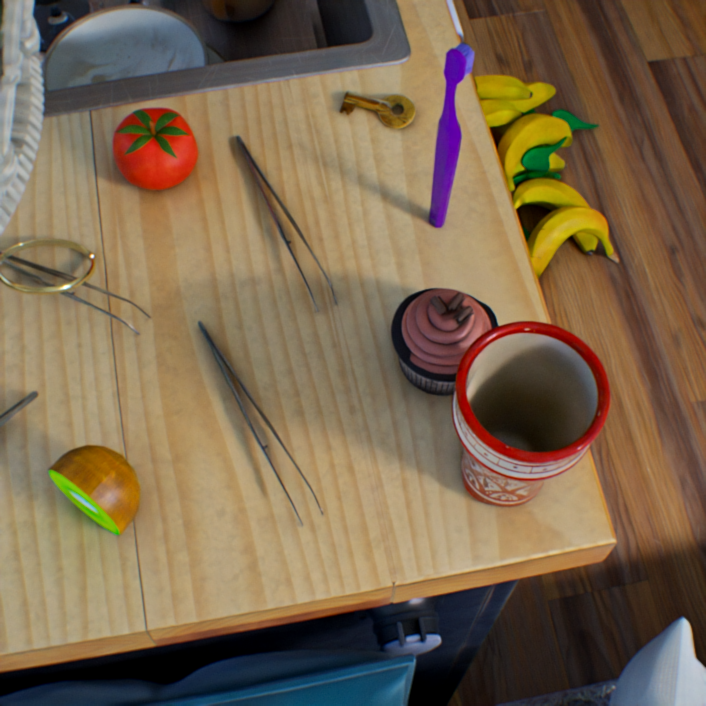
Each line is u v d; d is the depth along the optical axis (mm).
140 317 717
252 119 790
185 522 655
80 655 648
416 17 837
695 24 2054
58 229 746
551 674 1509
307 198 760
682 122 1945
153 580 639
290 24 1093
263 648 786
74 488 615
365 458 675
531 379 623
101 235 745
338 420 686
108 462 619
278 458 674
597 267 1805
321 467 672
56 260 735
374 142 782
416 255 741
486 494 646
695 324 1760
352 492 665
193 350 706
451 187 709
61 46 985
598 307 1771
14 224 748
